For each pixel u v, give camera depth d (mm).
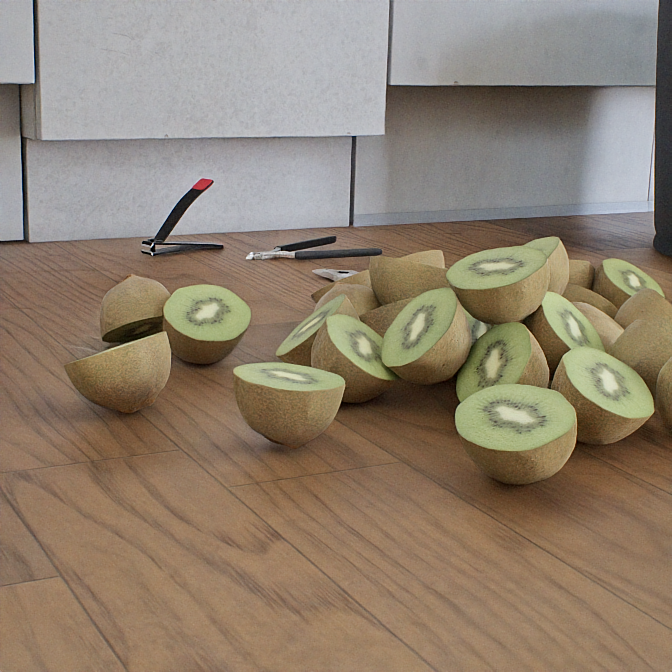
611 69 1393
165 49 1162
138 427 686
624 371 686
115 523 557
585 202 1500
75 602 482
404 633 466
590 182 1497
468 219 1429
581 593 503
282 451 656
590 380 662
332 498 594
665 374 686
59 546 532
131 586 497
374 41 1256
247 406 640
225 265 1133
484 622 476
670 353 716
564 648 458
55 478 608
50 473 614
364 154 1353
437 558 531
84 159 1218
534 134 1446
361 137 1347
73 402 726
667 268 1184
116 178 1237
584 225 1421
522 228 1387
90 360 678
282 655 447
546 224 1420
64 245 1205
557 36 1351
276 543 541
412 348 714
